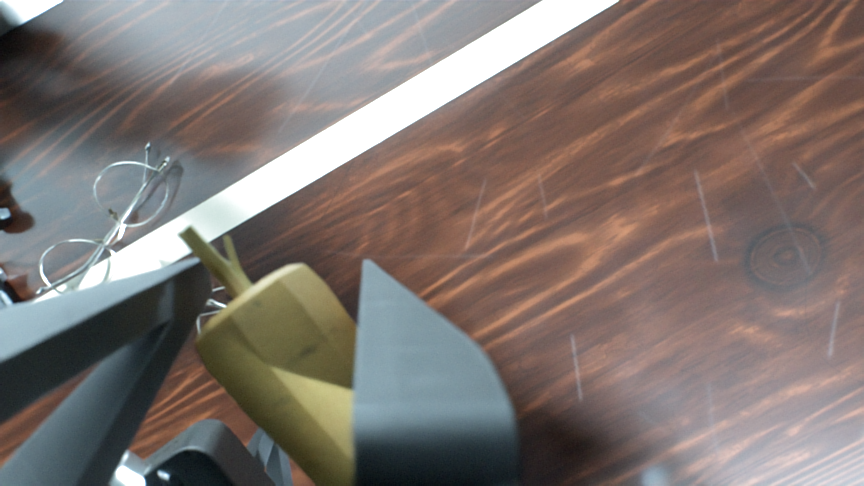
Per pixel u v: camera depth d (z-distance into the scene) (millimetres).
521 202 453
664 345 438
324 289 137
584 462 438
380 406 73
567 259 448
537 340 446
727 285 437
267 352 123
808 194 436
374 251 460
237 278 136
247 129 475
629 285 443
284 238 467
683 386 435
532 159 454
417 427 70
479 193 456
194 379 467
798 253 434
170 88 483
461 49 464
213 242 472
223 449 217
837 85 439
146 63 486
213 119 478
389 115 466
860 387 425
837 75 439
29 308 104
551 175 452
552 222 450
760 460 428
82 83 489
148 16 488
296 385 124
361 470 69
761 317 433
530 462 441
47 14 496
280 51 477
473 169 458
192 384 467
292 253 466
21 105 493
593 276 445
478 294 452
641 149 448
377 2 472
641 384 438
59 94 490
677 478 432
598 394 440
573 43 457
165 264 474
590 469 437
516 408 444
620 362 440
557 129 454
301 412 124
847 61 439
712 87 446
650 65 451
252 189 472
